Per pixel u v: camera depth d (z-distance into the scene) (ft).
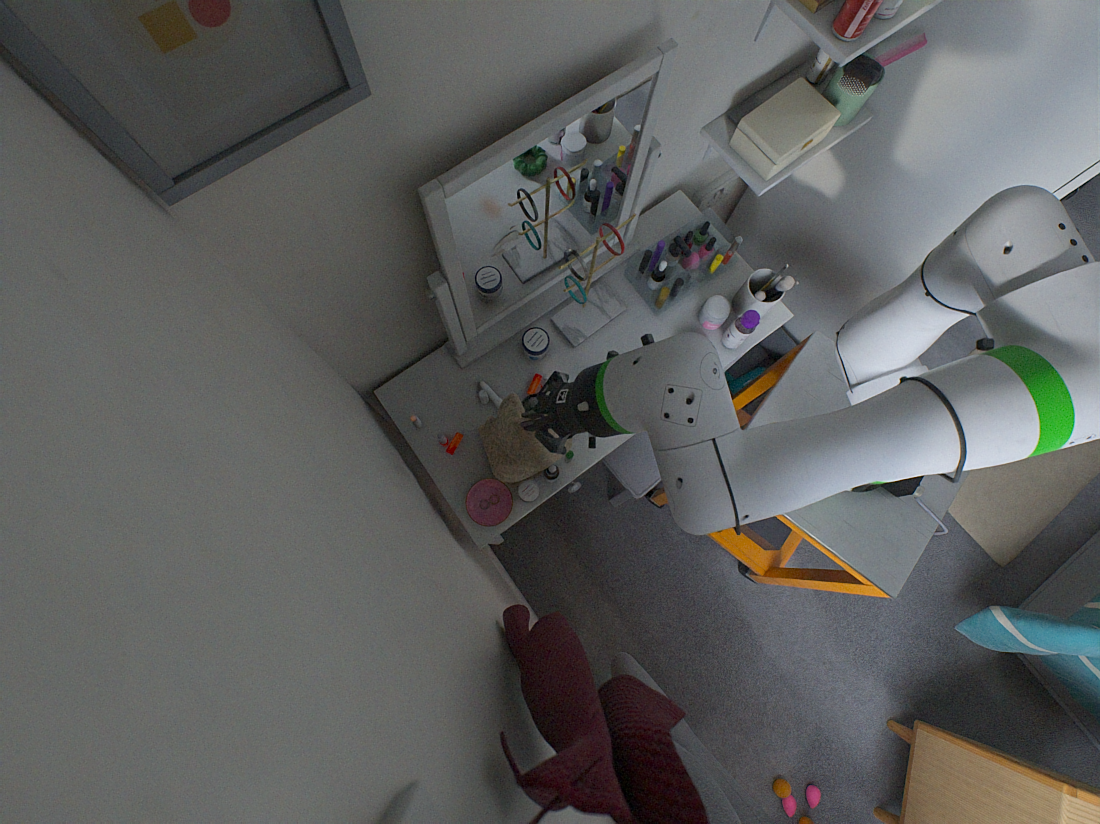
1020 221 2.043
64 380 0.703
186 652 0.589
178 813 0.456
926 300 2.559
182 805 0.465
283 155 2.052
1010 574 6.237
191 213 2.012
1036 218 2.025
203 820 0.474
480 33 2.152
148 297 1.194
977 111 3.559
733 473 2.005
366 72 1.984
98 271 1.031
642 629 6.019
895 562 3.730
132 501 0.672
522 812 1.307
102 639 0.498
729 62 3.520
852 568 3.750
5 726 0.376
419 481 4.116
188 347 1.227
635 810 1.004
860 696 5.882
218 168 1.849
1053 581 5.941
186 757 0.501
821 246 5.314
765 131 3.736
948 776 4.723
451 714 1.285
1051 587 5.878
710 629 6.031
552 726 1.311
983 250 2.133
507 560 6.183
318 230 2.481
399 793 0.781
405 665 1.208
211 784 0.507
